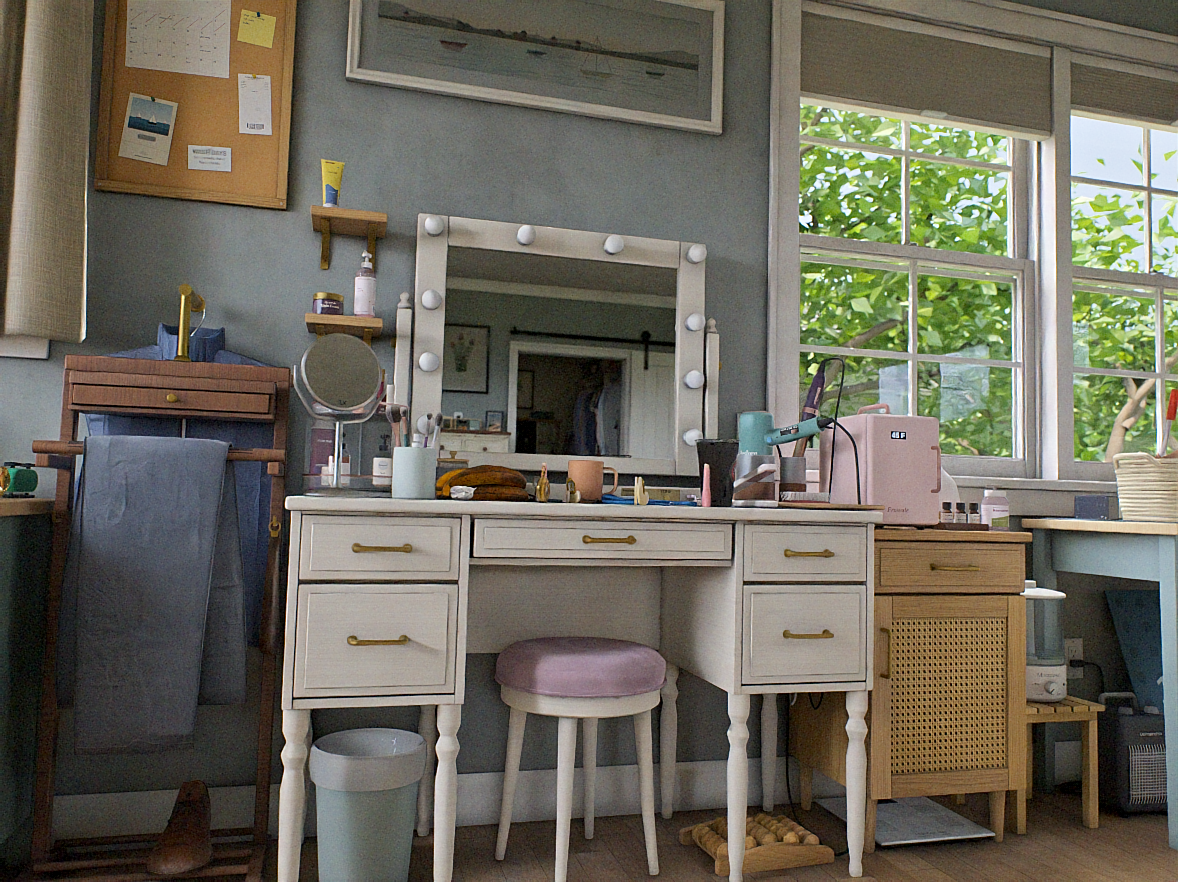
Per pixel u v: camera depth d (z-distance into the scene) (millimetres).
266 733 1837
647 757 1855
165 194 2005
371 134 2151
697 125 2352
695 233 2361
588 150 2295
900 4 2559
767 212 2421
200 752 1973
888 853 2001
